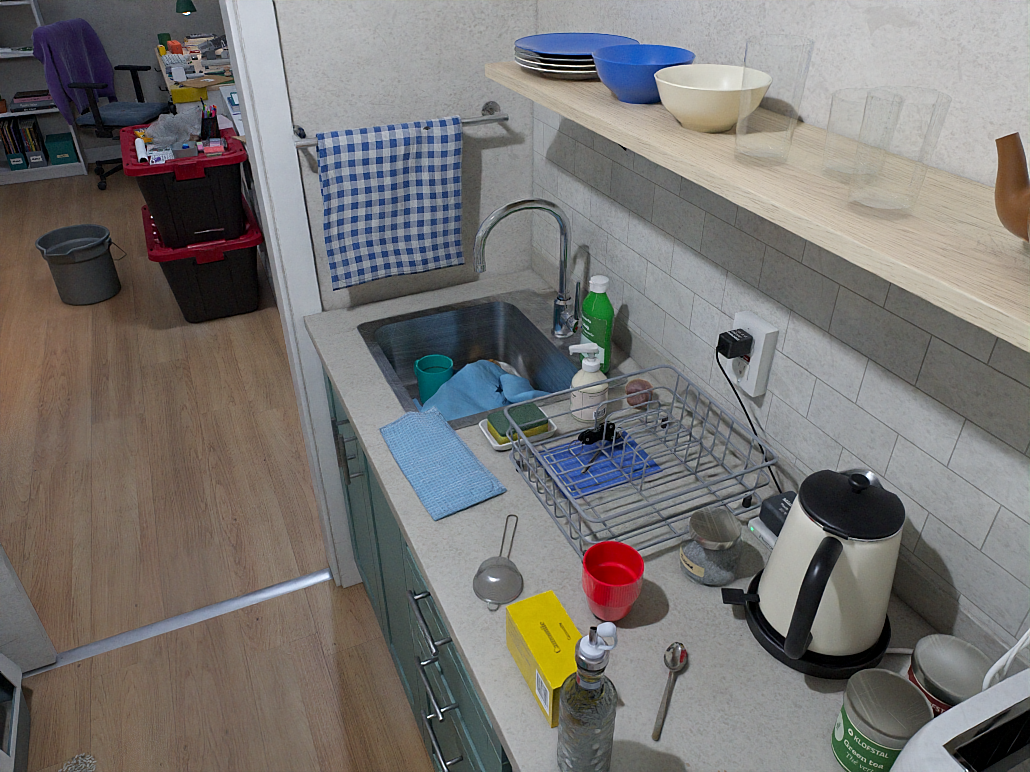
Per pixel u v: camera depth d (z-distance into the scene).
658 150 0.956
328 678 2.004
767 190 0.821
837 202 0.789
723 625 1.033
